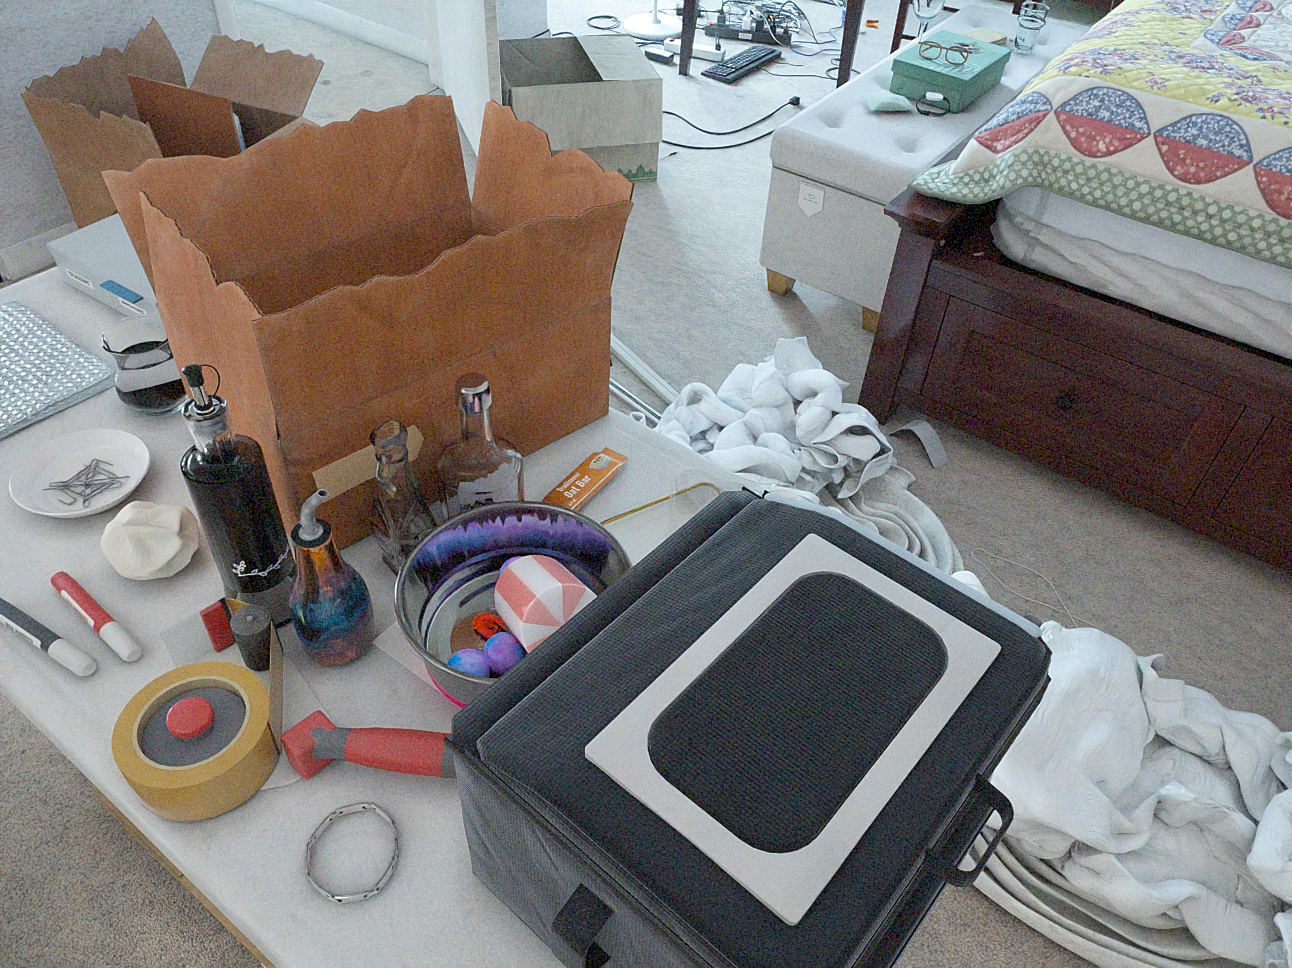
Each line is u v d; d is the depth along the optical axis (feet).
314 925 2.268
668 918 1.659
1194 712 5.107
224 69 8.622
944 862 1.743
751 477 6.086
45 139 7.483
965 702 1.957
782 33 13.160
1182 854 4.782
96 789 4.902
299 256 3.370
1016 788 4.606
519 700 2.024
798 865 1.685
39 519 3.128
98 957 4.488
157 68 8.280
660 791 1.772
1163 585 6.458
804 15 12.929
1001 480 7.122
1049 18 14.490
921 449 7.328
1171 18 6.541
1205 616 6.283
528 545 3.021
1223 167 5.500
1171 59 6.016
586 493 3.260
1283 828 4.577
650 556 2.330
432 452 3.083
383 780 2.534
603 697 1.951
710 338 8.229
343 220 3.420
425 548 2.816
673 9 13.847
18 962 4.459
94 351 3.762
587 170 3.225
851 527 2.290
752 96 11.928
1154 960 4.578
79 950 4.506
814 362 6.927
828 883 1.683
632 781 1.783
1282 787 5.008
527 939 2.266
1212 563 6.625
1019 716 1.984
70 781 5.094
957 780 1.831
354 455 2.874
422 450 3.052
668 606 2.150
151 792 2.331
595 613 2.198
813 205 7.914
